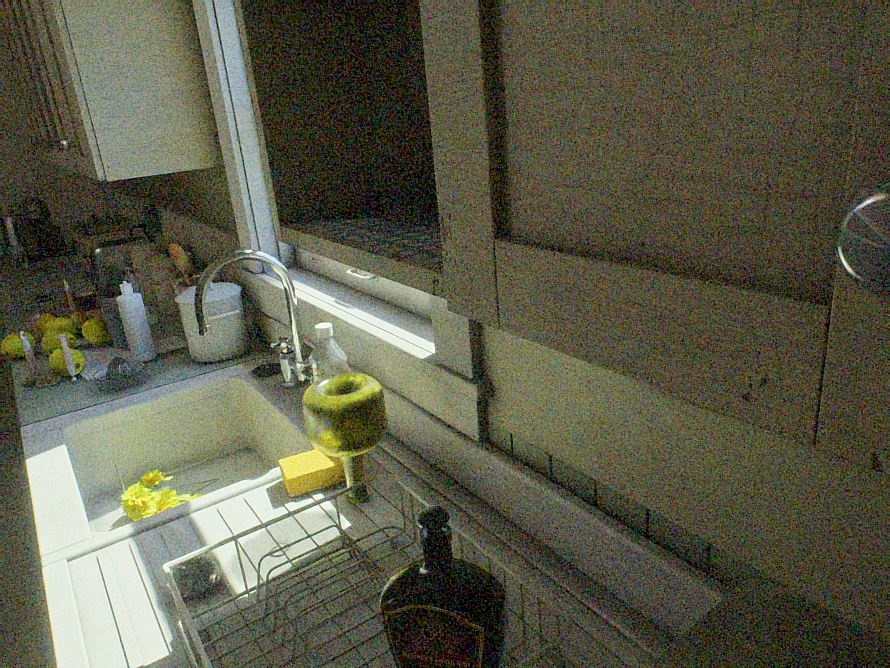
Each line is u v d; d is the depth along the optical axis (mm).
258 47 657
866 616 597
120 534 1076
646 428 762
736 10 234
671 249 285
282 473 1169
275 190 701
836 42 211
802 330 237
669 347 290
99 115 1627
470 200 382
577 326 335
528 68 327
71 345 1923
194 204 2231
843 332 225
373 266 551
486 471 1031
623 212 301
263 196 1740
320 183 727
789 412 250
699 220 269
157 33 1655
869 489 564
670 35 258
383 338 1223
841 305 223
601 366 328
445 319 1031
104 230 2928
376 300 1455
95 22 1577
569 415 872
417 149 784
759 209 247
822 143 222
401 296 1368
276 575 924
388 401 1269
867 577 586
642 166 286
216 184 1951
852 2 204
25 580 2432
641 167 286
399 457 1226
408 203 777
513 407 975
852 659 498
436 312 1048
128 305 1759
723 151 253
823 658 501
